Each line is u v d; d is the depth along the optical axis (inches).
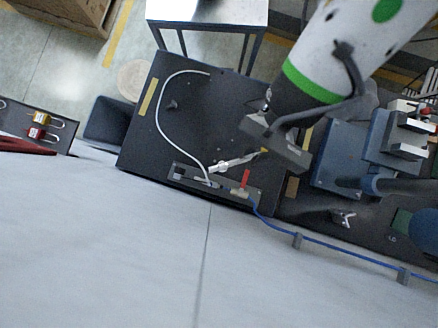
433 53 53.04
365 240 26.92
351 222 27.07
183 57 24.52
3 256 4.81
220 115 24.04
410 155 17.94
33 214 7.23
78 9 52.20
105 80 62.83
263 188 23.46
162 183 25.28
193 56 63.35
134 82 42.53
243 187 21.12
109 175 19.07
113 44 63.59
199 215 15.18
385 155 19.14
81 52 63.43
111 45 63.57
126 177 21.03
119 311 4.35
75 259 5.56
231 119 24.01
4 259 4.73
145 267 6.27
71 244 6.19
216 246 10.02
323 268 12.26
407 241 26.91
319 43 7.27
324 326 6.30
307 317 6.48
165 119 24.00
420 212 14.05
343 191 25.98
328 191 27.35
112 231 7.94
